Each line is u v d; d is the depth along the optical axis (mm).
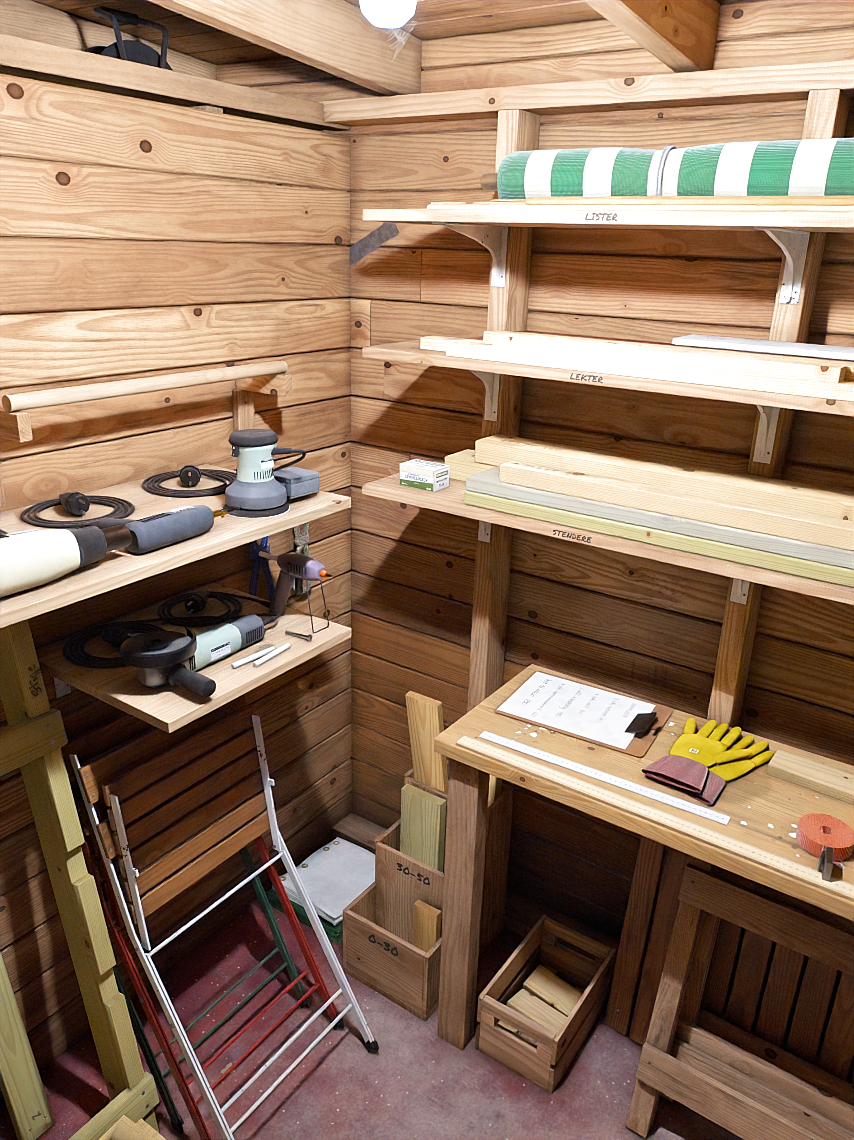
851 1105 1683
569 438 1962
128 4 1822
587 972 2149
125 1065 1708
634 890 1999
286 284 2008
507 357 1581
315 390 2171
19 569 1172
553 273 1876
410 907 2176
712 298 1702
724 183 1425
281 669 1645
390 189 2053
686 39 1468
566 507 1609
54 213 1512
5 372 1502
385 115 1894
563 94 1663
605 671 2076
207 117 1728
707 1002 1926
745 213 1282
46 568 1205
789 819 1530
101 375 1662
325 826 2648
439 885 2093
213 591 1952
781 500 1529
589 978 2151
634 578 1966
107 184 1582
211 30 1959
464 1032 1985
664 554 1503
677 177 1468
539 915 2353
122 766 1667
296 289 2038
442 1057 1987
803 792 1608
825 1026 2002
